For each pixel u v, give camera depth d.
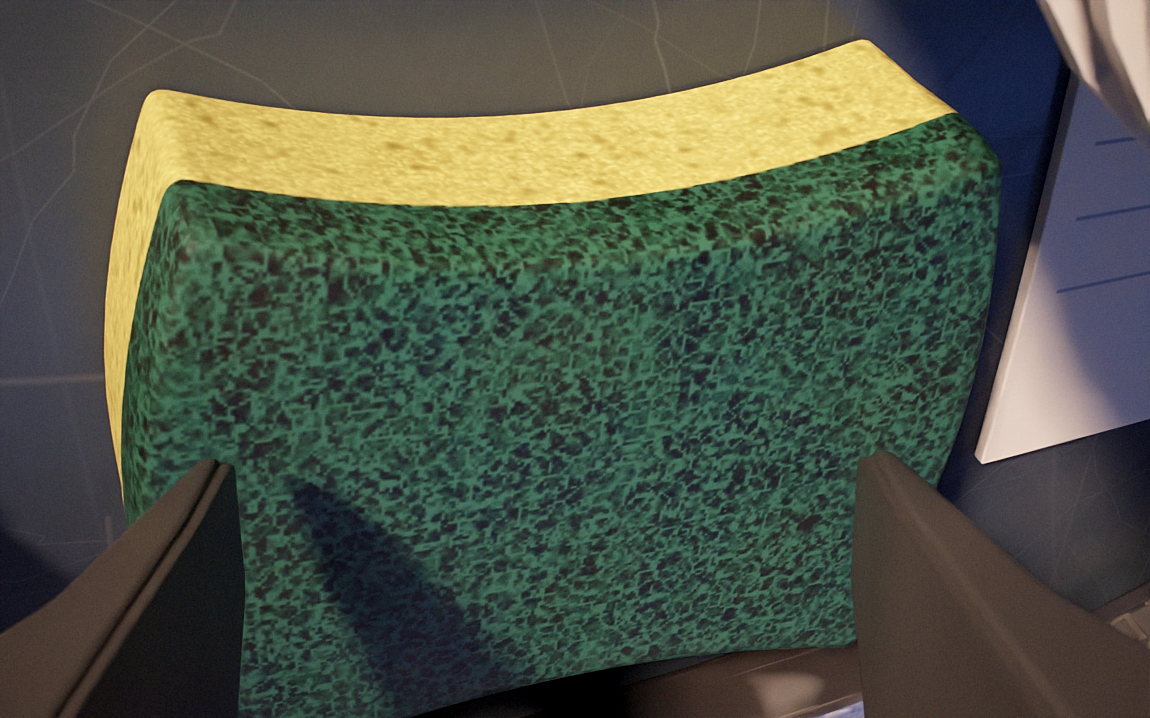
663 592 0.166
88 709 0.082
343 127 0.144
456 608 0.155
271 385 0.129
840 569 0.175
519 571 0.155
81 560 0.168
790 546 0.169
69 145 0.137
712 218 0.141
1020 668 0.086
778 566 0.170
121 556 0.100
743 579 0.169
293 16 0.139
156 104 0.135
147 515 0.107
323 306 0.126
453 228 0.133
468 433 0.141
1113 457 0.233
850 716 0.222
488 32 0.148
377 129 0.145
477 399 0.139
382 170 0.139
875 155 0.148
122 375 0.135
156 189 0.127
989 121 0.180
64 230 0.142
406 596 0.151
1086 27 0.076
